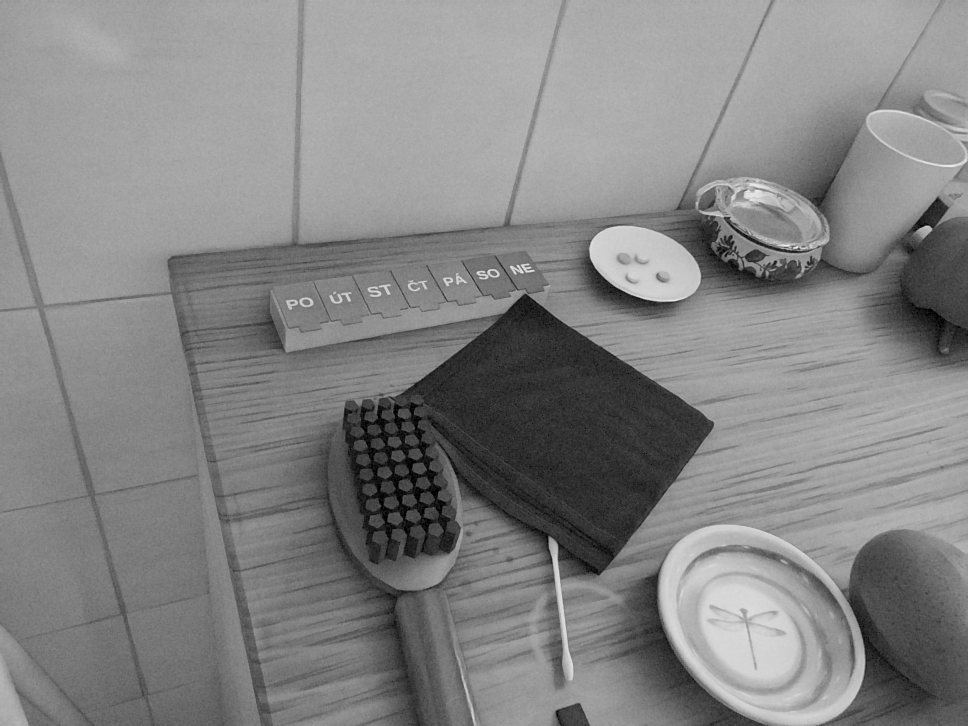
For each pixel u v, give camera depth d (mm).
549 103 517
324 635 348
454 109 494
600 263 553
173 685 931
